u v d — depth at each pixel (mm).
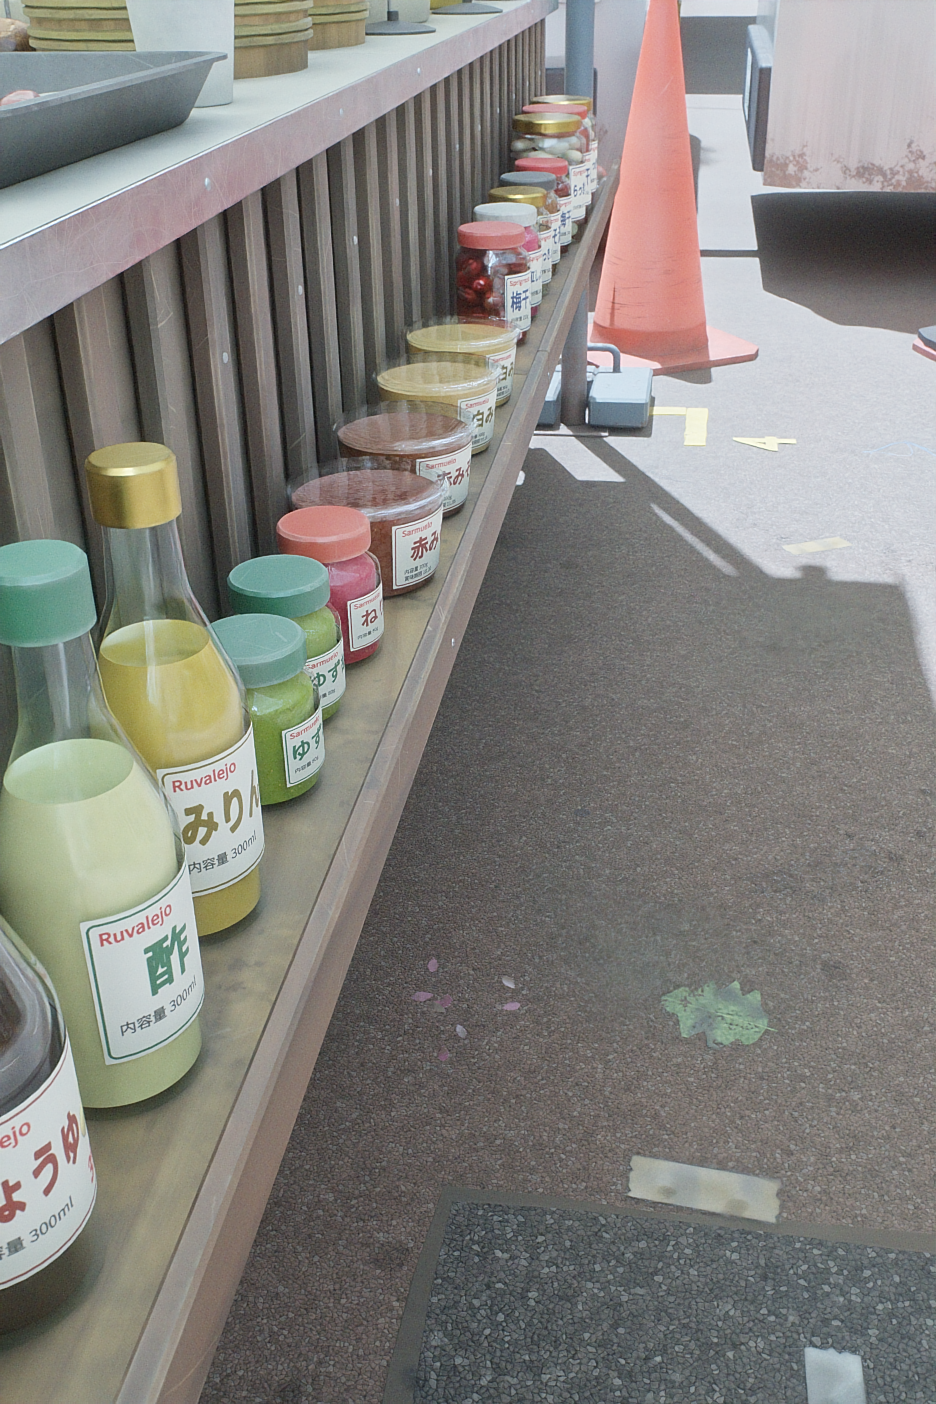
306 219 967
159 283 679
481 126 1695
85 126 655
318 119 892
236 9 996
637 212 2963
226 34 857
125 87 677
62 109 620
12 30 1115
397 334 1248
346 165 1028
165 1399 392
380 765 668
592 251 1796
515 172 1661
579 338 2604
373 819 631
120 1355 420
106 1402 406
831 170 3505
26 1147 394
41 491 566
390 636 839
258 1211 477
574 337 2601
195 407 786
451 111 1461
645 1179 1083
